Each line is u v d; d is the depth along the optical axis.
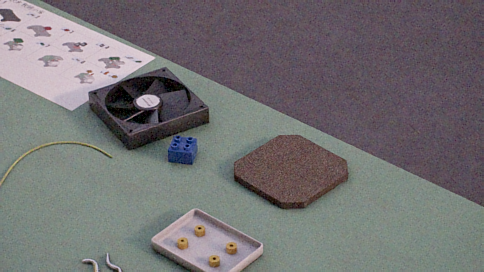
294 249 1.607
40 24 2.041
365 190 1.698
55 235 1.635
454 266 1.578
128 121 1.829
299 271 1.575
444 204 1.673
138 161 1.755
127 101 1.869
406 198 1.683
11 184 1.719
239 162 1.733
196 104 1.815
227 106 1.855
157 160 1.756
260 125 1.817
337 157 1.739
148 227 1.644
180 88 1.864
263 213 1.663
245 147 1.777
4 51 1.979
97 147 1.777
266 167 1.723
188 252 1.599
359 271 1.573
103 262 1.593
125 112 1.846
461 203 1.674
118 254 1.604
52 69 1.937
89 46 1.987
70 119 1.835
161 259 1.596
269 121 1.824
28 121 1.833
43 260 1.597
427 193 1.691
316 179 1.701
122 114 1.843
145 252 1.606
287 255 1.598
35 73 1.929
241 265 1.571
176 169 1.739
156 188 1.707
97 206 1.679
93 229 1.643
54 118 1.838
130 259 1.596
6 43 1.997
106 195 1.697
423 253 1.598
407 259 1.589
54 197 1.696
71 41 1.999
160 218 1.658
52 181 1.723
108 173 1.735
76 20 2.050
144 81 1.878
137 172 1.735
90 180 1.723
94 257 1.600
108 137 1.800
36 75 1.925
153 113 1.811
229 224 1.647
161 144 1.785
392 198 1.684
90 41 1.999
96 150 1.776
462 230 1.631
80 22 2.045
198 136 1.798
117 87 1.861
